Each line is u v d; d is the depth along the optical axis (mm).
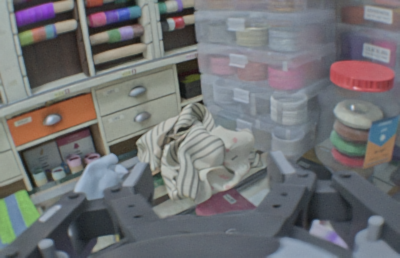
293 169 140
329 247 77
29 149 1547
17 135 1275
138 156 566
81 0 1259
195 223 101
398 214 84
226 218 103
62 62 1446
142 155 554
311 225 125
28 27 1287
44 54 1378
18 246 86
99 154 1761
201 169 476
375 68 445
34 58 1354
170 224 86
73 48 1457
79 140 1698
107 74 1419
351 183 114
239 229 79
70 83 1339
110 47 1571
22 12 1158
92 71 1403
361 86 407
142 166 165
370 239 85
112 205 106
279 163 150
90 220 125
